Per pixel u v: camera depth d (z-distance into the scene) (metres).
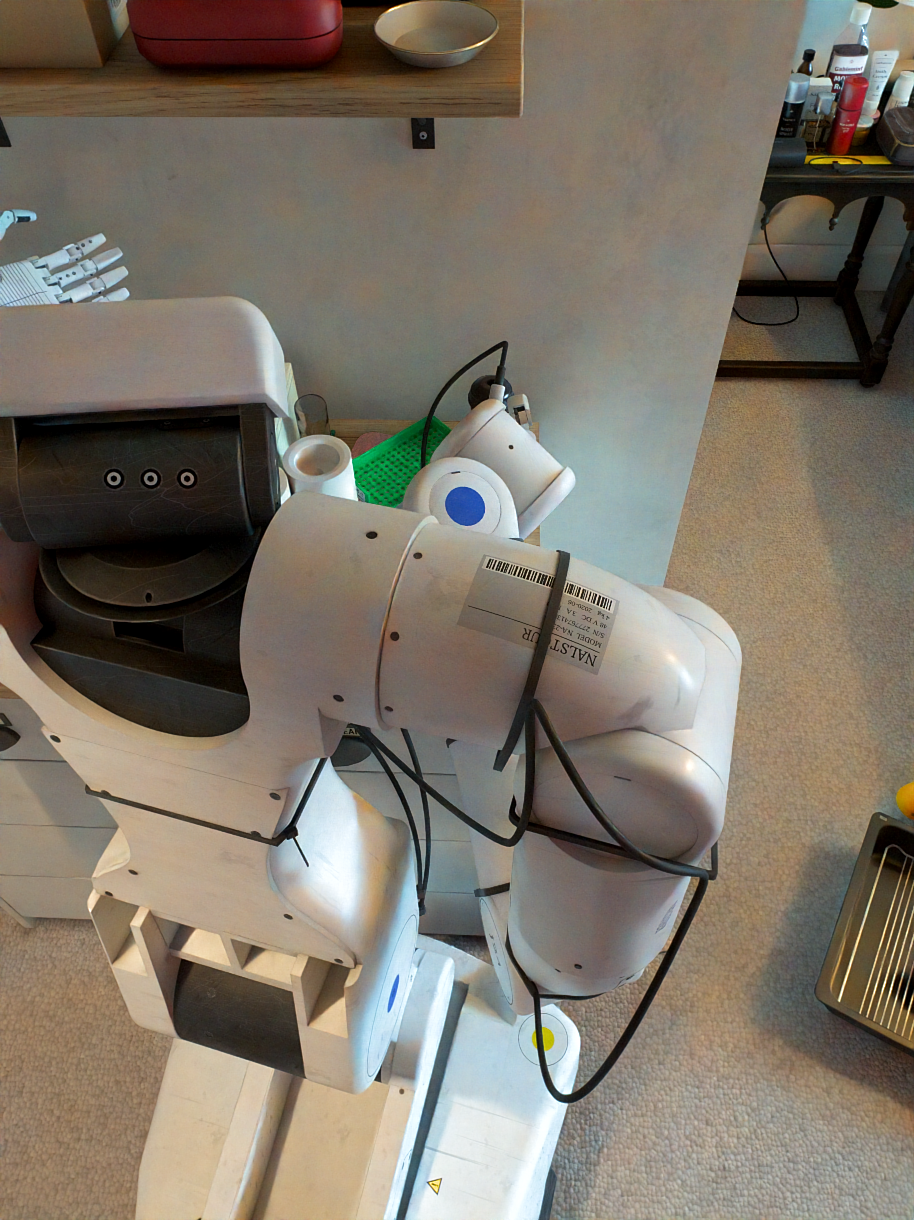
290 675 0.409
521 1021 1.257
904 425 2.486
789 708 1.974
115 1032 1.615
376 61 0.755
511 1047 1.238
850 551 2.229
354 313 1.179
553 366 1.229
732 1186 1.461
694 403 1.267
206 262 1.132
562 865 0.452
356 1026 0.656
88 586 0.419
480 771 0.650
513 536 0.684
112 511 0.401
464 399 1.280
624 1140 1.502
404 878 0.709
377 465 1.208
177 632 0.466
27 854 1.442
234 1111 1.083
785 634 2.088
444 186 1.042
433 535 0.415
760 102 0.956
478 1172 1.153
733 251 1.088
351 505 0.428
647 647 0.394
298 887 0.590
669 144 0.994
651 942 0.496
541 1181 1.234
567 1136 1.507
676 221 1.062
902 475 2.376
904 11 2.265
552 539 1.498
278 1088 1.128
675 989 1.639
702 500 2.338
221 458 0.401
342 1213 1.129
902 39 2.314
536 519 0.715
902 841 1.718
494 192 1.045
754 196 1.034
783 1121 1.514
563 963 0.508
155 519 0.406
